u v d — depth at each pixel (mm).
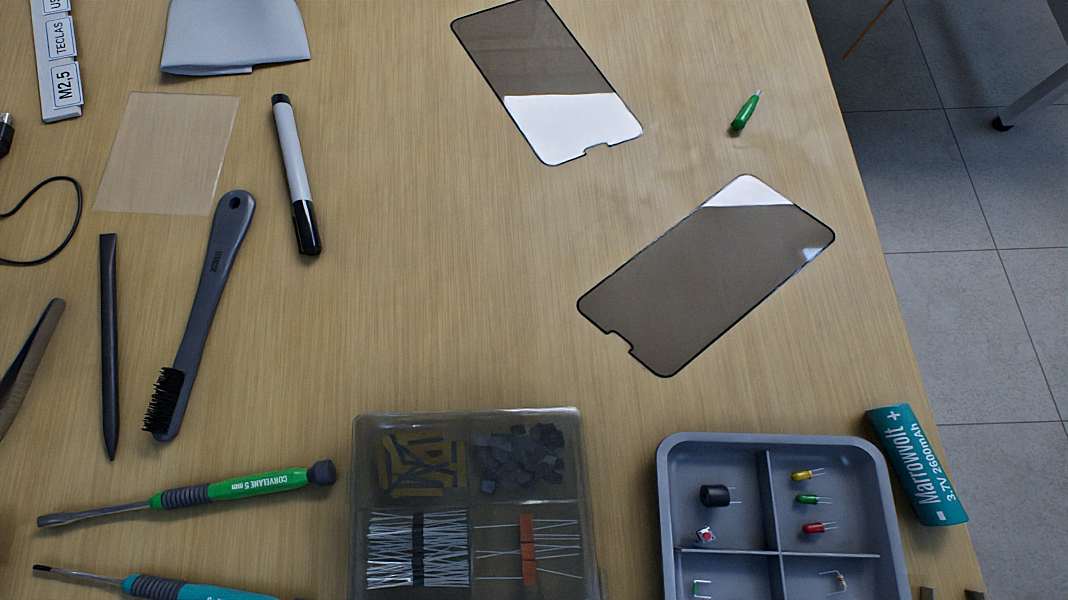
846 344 299
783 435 268
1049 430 1018
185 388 291
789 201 327
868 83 1272
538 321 306
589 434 286
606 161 338
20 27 378
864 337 300
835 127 344
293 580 266
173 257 321
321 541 271
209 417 291
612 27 371
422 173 337
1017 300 1099
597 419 288
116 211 331
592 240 321
